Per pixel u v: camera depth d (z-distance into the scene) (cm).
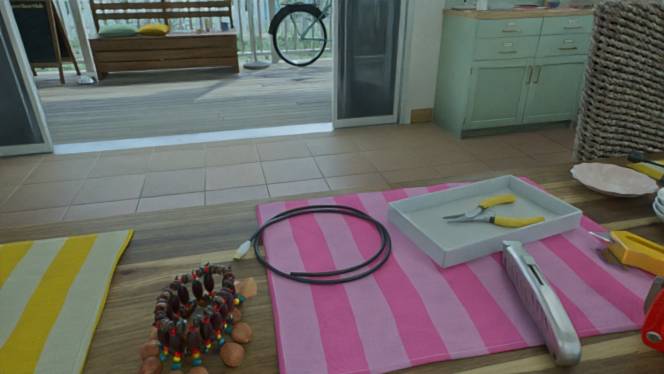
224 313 37.5
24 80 262.2
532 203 61.9
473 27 269.4
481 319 42.1
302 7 500.9
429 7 297.8
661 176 70.3
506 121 300.5
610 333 40.7
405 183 69.3
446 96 311.0
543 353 38.6
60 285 47.1
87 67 507.9
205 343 36.3
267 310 43.7
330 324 41.6
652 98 79.6
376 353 38.5
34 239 55.7
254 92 422.0
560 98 303.1
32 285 47.3
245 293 41.7
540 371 36.9
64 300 44.9
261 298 45.3
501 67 281.1
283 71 507.9
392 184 69.0
